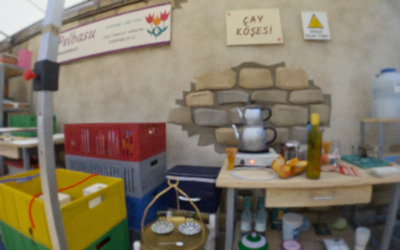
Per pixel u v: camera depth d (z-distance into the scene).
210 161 1.431
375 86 0.968
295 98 1.274
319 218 1.228
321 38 1.204
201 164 1.446
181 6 1.496
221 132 1.405
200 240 0.811
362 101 1.147
